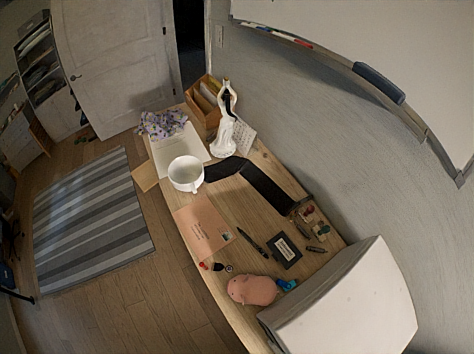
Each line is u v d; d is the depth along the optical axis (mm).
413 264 266
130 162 1674
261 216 562
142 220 1341
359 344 185
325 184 532
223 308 407
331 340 207
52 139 1739
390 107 199
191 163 609
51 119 1548
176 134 758
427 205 220
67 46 798
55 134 1736
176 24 4880
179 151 702
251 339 357
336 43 272
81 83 1193
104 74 1294
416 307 214
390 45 162
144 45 1298
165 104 1983
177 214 554
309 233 530
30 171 1575
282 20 349
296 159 617
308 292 325
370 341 180
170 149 708
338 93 353
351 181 430
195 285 1101
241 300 375
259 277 408
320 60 278
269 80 549
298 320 239
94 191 1463
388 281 256
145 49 1337
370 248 307
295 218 559
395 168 290
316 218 559
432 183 198
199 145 723
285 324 238
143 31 1175
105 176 1564
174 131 764
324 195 555
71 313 804
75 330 715
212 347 855
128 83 1522
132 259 1160
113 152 1743
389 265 278
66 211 1318
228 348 854
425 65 109
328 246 504
